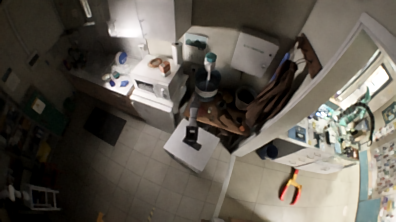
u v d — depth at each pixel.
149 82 1.194
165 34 0.860
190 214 1.515
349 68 0.340
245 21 0.867
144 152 1.891
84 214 1.183
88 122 1.991
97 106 2.181
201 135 1.376
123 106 1.830
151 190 1.628
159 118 1.600
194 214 1.519
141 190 1.606
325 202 1.529
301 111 0.711
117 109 2.196
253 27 0.886
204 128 1.719
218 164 1.910
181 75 1.431
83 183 1.454
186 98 1.852
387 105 1.234
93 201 1.353
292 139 1.168
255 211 1.564
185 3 0.757
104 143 1.863
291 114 0.772
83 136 1.850
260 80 1.331
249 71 1.135
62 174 1.404
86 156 1.692
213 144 1.339
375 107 1.695
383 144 1.213
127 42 1.394
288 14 0.674
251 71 1.127
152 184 1.673
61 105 1.849
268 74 1.225
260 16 0.785
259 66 1.049
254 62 1.035
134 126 2.077
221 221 1.355
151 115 1.612
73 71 1.462
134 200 1.513
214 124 1.416
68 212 1.083
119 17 0.777
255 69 1.092
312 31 0.570
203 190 1.705
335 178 1.769
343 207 1.374
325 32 0.437
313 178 1.807
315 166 1.528
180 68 1.321
